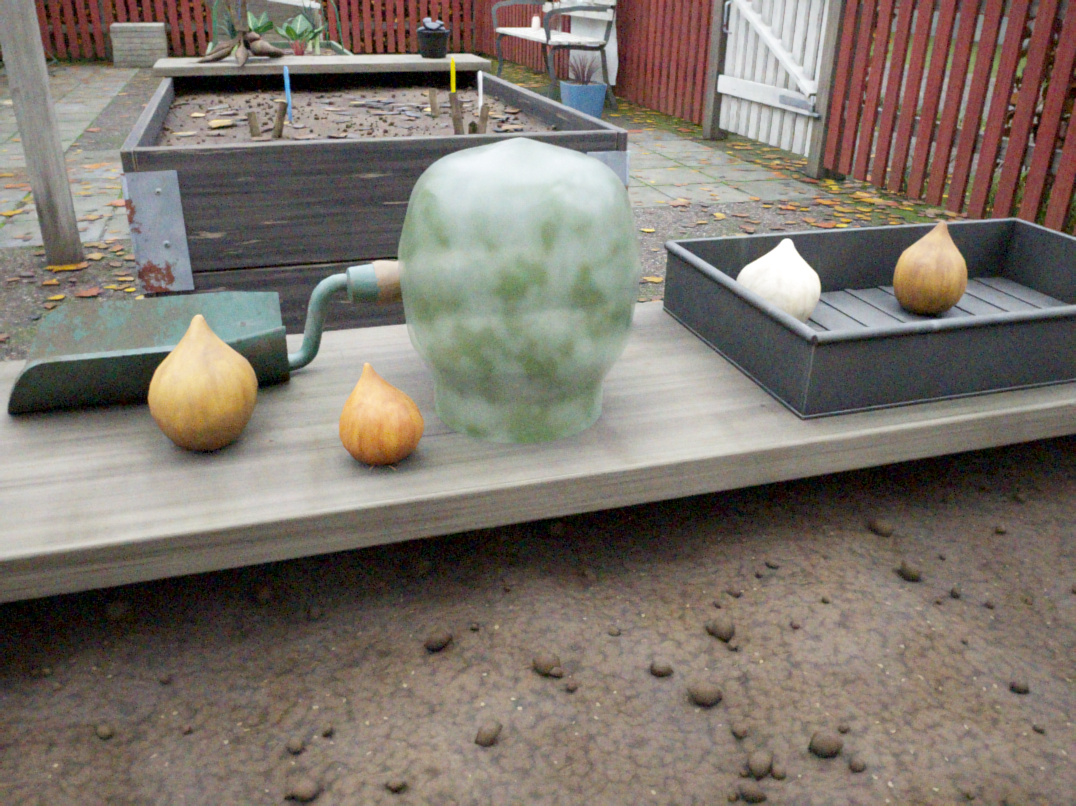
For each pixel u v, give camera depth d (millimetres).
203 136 1673
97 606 439
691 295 586
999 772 349
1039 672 409
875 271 671
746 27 4543
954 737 367
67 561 365
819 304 641
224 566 388
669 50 5316
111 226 3111
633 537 511
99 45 8336
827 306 637
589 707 386
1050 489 562
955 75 3185
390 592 458
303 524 391
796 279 568
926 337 481
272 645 423
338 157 1388
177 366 414
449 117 1933
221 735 370
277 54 2293
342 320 1504
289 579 470
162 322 520
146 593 452
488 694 388
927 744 362
